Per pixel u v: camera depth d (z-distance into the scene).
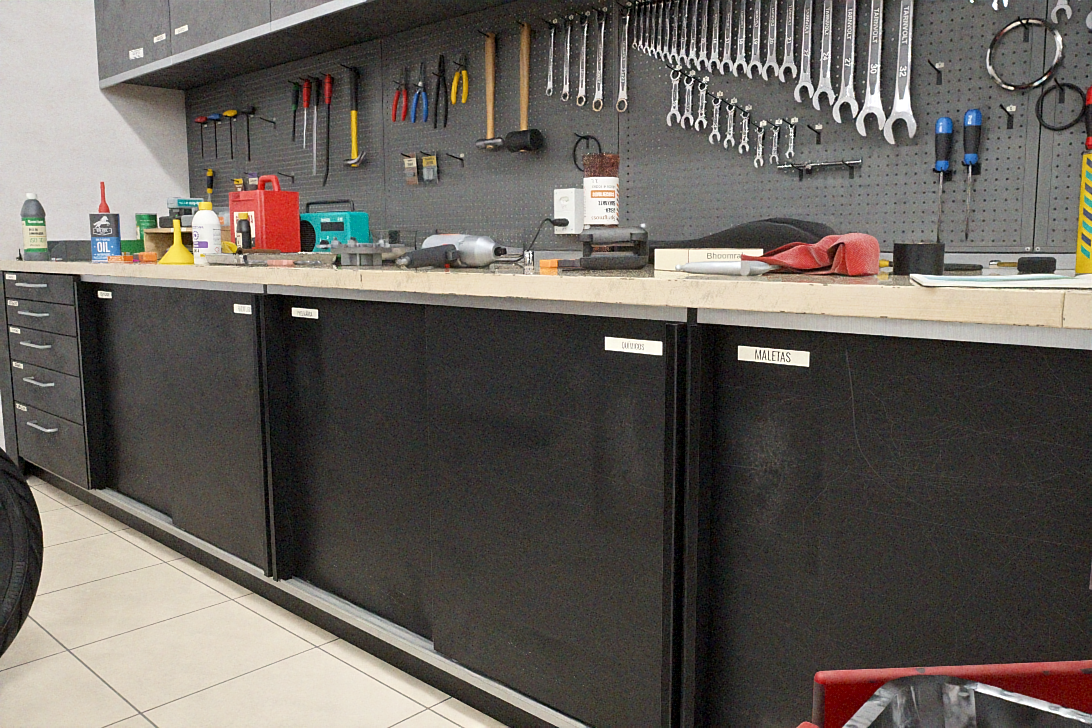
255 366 2.109
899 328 1.071
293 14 2.685
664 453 1.304
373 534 1.941
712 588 1.339
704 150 2.181
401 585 1.888
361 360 1.907
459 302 1.616
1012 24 1.673
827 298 1.115
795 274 1.438
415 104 2.879
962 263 1.797
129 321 2.740
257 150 3.626
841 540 1.188
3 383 3.532
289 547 2.176
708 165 2.178
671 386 1.284
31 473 3.618
